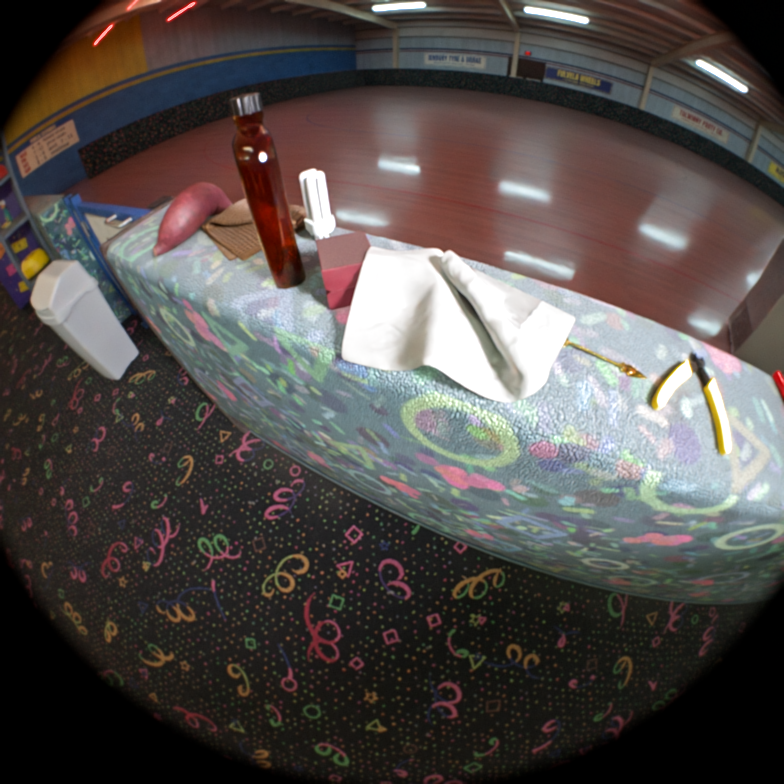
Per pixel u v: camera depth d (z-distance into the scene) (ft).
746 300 4.599
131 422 3.751
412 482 1.622
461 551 2.881
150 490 3.117
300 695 1.785
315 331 1.014
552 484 0.935
